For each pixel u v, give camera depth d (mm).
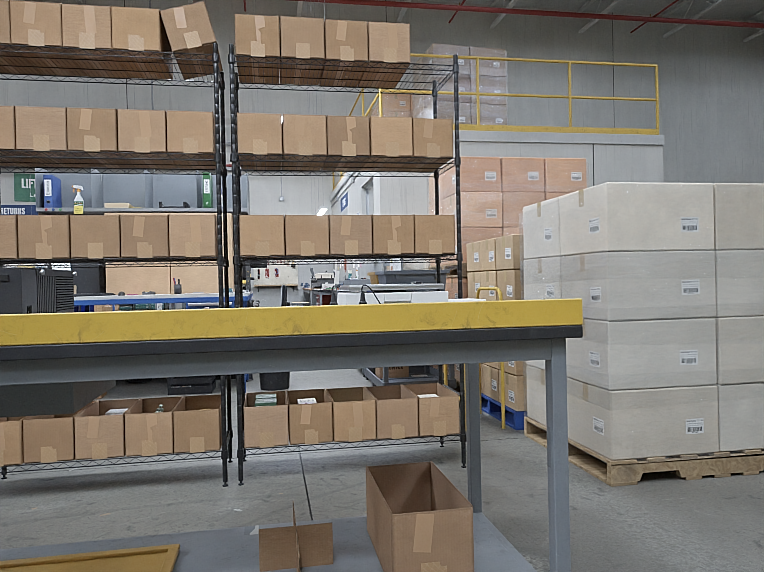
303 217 3148
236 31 3089
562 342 1526
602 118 16066
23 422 2919
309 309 1384
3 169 13501
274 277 14533
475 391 2166
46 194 5734
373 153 3209
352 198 11211
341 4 14835
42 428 2933
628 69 16198
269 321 1368
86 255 2966
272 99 14541
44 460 2934
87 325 1300
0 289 1466
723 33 16702
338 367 1428
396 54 3237
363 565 1756
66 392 1544
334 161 3176
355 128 3197
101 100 13861
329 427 3180
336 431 3179
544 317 1485
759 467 3095
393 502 2015
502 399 4084
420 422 3257
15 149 2916
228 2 14359
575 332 1500
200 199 6264
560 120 15855
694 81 16547
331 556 1767
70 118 2946
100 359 1335
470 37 15419
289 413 3145
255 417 3110
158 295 5399
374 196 8928
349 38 3194
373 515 1863
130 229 3003
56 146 2940
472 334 1453
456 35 15353
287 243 3134
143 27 3006
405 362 1456
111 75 3347
